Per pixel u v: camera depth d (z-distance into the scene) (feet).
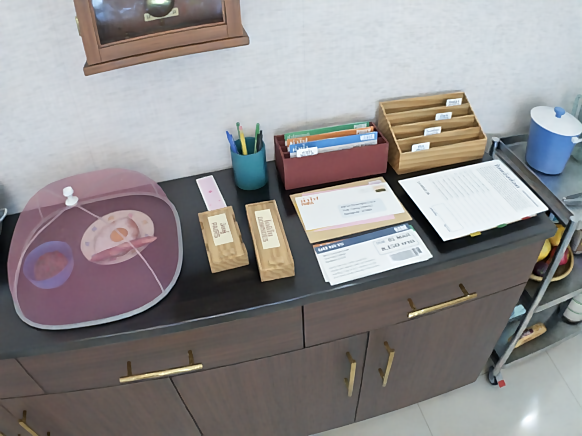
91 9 2.279
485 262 3.057
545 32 3.614
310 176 3.422
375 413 4.295
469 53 3.589
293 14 3.032
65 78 2.847
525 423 4.488
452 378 4.280
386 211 3.196
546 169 3.809
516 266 3.231
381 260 2.844
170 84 3.125
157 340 2.651
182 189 3.506
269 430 3.911
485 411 4.691
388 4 3.146
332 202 3.291
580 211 3.433
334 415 4.043
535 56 3.766
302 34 3.148
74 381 2.735
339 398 3.812
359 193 3.360
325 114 3.636
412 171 3.575
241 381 3.196
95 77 2.918
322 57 3.307
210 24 2.558
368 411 4.205
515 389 4.860
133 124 3.237
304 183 3.451
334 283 2.731
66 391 2.792
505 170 3.456
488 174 3.418
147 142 3.366
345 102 3.611
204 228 3.005
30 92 2.817
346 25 3.184
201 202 3.374
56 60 2.743
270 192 3.435
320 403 3.779
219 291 2.715
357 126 3.539
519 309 4.968
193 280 2.787
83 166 3.327
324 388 3.602
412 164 3.527
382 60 3.446
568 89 4.133
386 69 3.507
